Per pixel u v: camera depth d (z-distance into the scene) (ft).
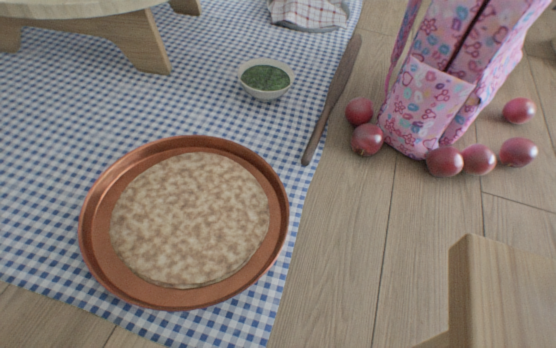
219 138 2.417
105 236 1.971
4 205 2.052
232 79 3.011
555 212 2.372
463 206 2.339
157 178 2.224
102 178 2.130
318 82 3.084
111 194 2.154
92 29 2.692
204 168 2.308
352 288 1.910
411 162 2.560
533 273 0.533
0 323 1.657
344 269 1.978
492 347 0.460
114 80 2.872
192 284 1.824
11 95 2.655
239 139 2.558
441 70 2.159
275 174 2.253
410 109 2.324
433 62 2.152
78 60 3.003
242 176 2.291
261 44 3.409
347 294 1.886
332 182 2.377
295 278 1.920
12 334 1.631
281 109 2.810
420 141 2.466
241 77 2.780
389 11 4.118
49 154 2.323
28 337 1.629
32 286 1.771
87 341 1.637
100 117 2.585
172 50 3.217
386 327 1.791
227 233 2.014
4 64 2.884
